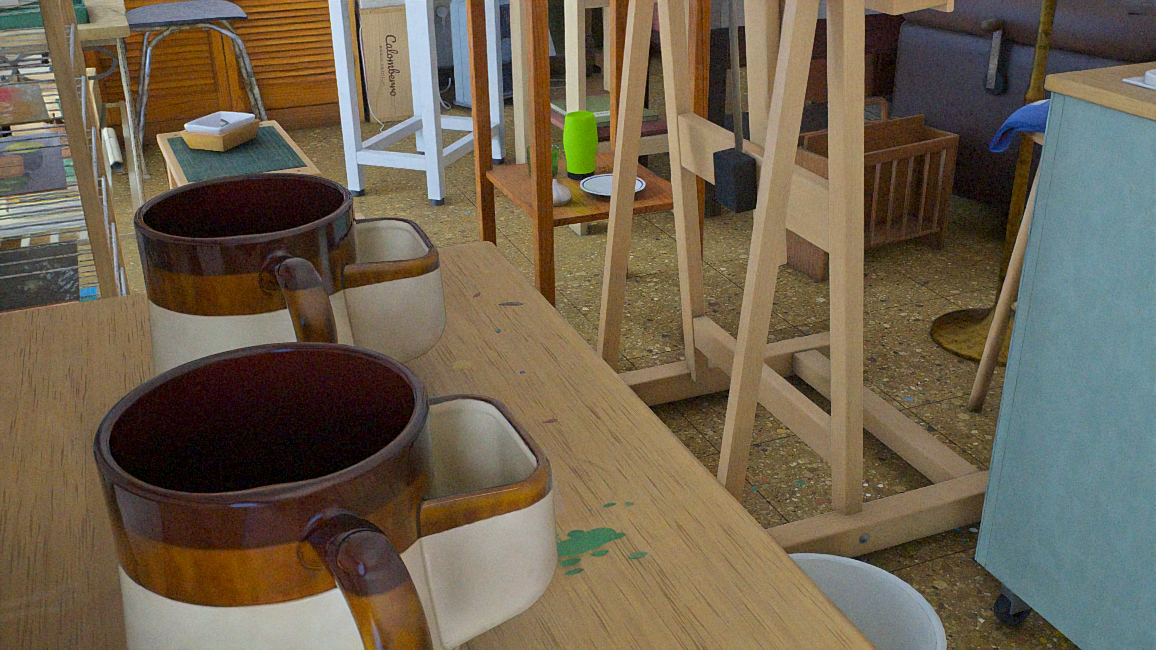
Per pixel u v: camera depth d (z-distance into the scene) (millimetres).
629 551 409
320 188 493
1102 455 1307
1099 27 2457
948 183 2787
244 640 281
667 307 2561
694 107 2177
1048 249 1331
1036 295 1362
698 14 2103
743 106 4231
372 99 4047
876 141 2751
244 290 433
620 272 1926
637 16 1755
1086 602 1373
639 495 442
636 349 2367
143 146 3834
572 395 518
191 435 335
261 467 355
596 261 2823
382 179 3463
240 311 436
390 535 291
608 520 427
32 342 576
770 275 1485
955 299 2582
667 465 462
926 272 2731
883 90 3876
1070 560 1386
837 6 1349
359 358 336
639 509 434
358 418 347
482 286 636
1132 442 1262
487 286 636
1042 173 1319
